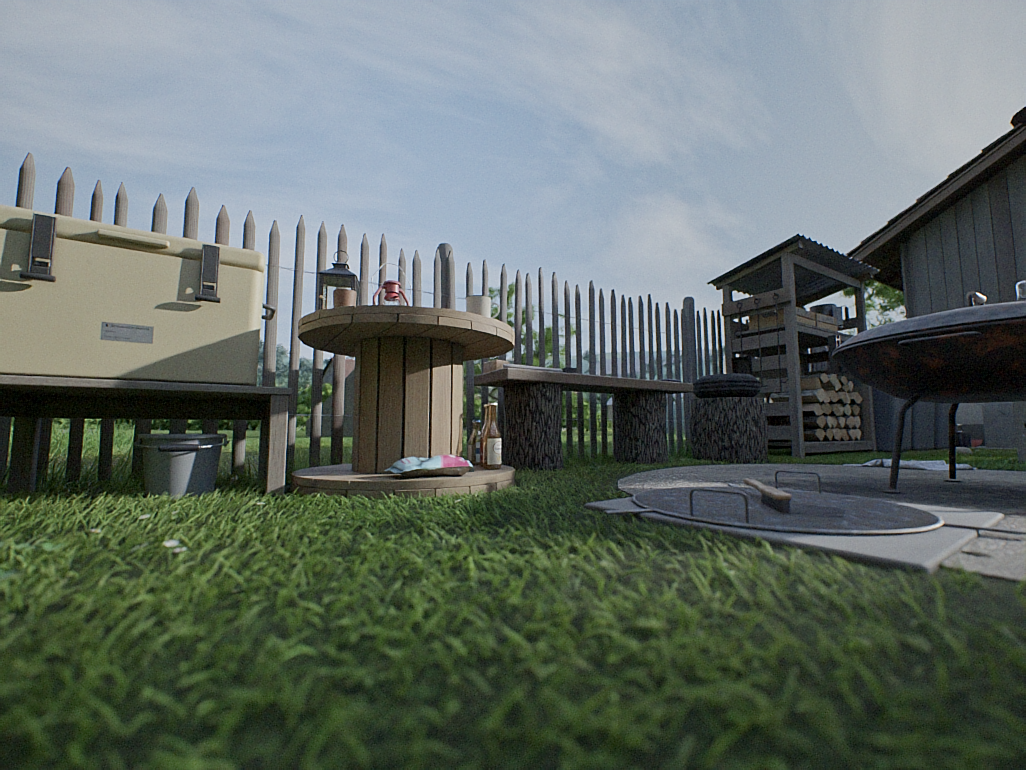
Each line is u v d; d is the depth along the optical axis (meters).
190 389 1.143
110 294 1.097
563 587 0.520
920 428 3.702
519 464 1.925
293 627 0.396
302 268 1.807
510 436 1.988
